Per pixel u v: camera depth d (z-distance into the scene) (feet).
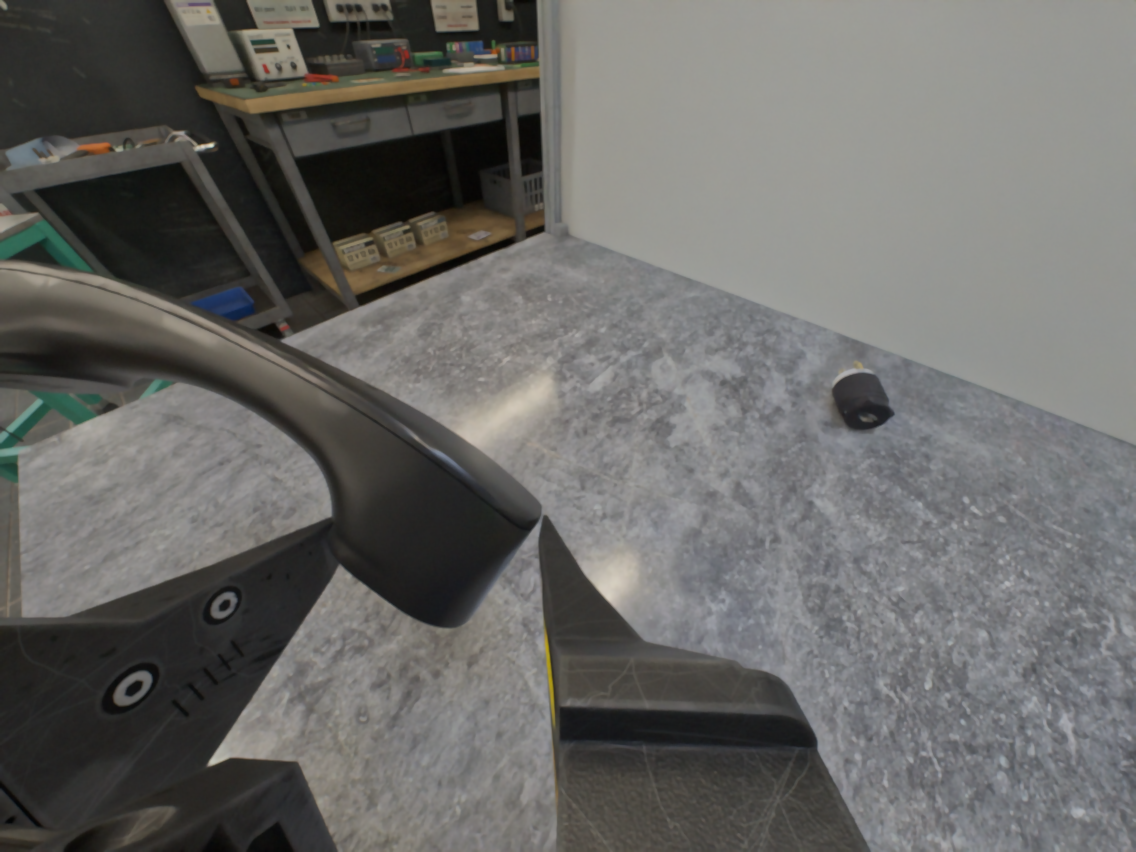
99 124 4.242
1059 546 0.892
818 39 1.106
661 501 0.997
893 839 0.577
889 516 0.956
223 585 0.271
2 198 3.227
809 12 1.088
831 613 0.803
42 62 3.784
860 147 1.171
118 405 4.751
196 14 3.862
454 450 0.340
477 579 0.324
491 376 1.354
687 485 1.029
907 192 1.153
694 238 1.707
